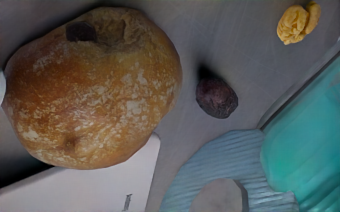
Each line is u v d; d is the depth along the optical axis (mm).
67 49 513
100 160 539
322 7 669
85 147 526
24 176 635
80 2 524
